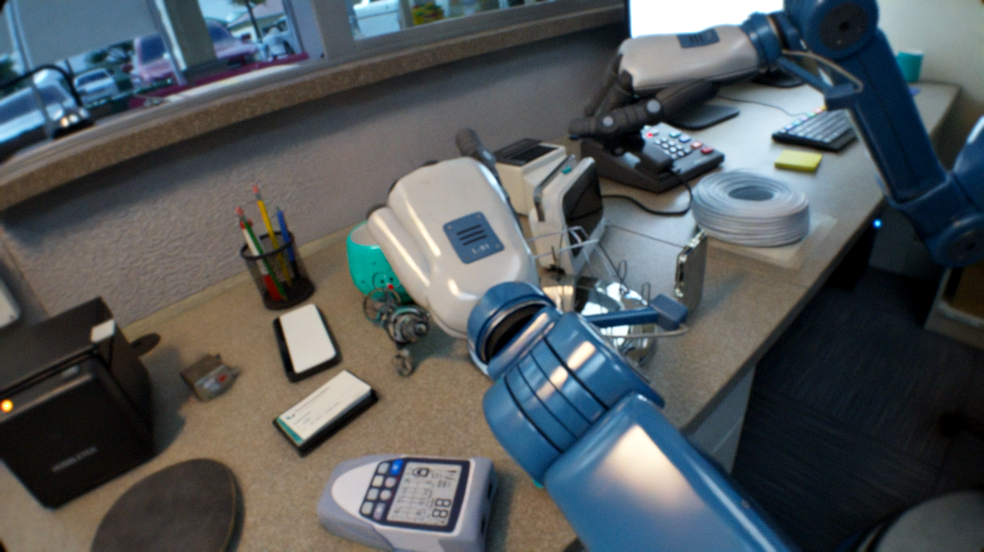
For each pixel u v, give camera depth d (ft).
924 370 4.271
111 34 11.573
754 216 2.115
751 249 2.208
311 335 2.051
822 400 4.242
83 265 2.125
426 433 1.565
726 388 1.585
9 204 1.727
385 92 2.854
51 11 10.353
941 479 3.306
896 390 4.153
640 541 0.649
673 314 1.118
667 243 2.381
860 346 4.715
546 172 2.779
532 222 2.157
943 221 1.911
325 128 2.697
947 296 4.628
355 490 1.276
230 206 2.504
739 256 2.177
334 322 2.207
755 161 3.110
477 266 1.090
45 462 1.365
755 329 1.748
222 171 2.421
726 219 2.190
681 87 1.554
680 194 2.833
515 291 1.013
